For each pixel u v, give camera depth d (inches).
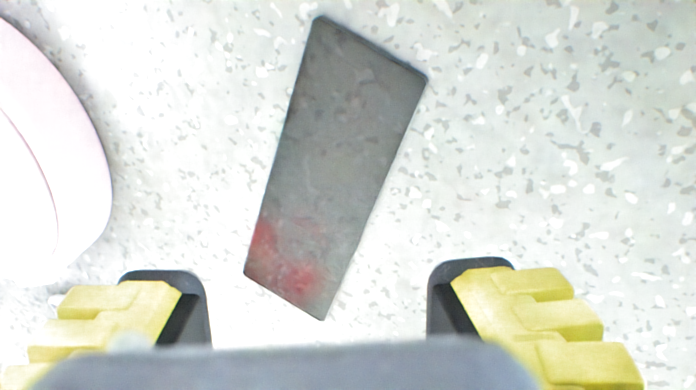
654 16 5.12
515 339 4.13
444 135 6.36
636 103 5.52
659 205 5.93
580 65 5.53
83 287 4.74
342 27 6.13
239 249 8.30
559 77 5.64
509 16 5.52
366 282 7.79
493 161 6.31
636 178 5.88
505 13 5.52
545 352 3.97
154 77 7.30
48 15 7.39
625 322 6.75
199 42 6.83
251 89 6.90
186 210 8.27
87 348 4.17
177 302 4.73
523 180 6.30
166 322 4.52
